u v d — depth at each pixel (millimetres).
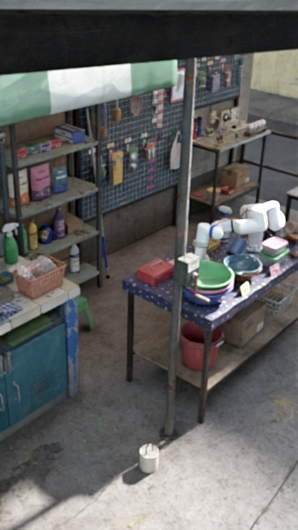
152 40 544
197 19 582
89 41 489
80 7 584
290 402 3922
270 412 3833
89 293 5014
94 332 4531
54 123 4582
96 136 4501
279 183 7398
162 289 3609
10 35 431
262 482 3340
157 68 2072
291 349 4426
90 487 3271
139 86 2033
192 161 6154
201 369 3781
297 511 3179
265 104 10291
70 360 3739
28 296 3400
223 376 3748
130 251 5695
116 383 4029
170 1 464
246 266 3806
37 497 3203
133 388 3991
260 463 3460
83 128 4789
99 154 4565
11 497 3197
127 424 3698
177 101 5576
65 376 3765
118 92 1969
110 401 3873
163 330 4159
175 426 3697
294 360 4312
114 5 610
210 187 6317
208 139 5864
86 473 3355
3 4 520
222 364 3852
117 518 3105
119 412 3788
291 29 719
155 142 5309
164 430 3655
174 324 3246
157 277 3620
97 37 494
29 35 444
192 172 6218
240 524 3097
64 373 3748
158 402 3880
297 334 4595
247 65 6340
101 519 3096
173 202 6137
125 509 3154
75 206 5078
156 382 4052
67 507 3153
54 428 3648
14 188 4077
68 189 4622
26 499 3189
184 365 3830
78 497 3211
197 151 6163
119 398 3901
